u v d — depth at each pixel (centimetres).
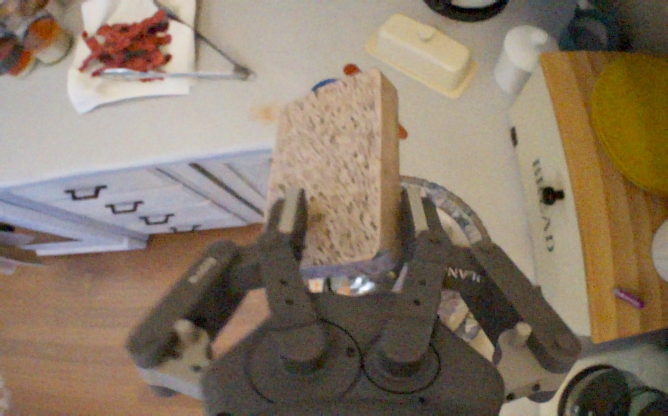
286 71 72.6
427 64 64.3
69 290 168.8
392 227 18.8
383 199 18.6
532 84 52.6
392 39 64.5
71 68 75.5
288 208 17.7
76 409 157.5
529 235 61.5
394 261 18.6
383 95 21.0
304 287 12.8
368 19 72.7
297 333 10.9
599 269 41.3
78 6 84.7
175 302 13.1
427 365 10.7
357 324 12.2
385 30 64.7
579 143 44.4
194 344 12.5
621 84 43.0
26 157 77.6
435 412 7.3
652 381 47.0
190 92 74.5
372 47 70.5
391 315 11.3
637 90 42.8
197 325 13.5
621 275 40.8
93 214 118.7
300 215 17.9
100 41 78.6
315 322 11.2
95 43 78.1
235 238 163.1
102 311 164.6
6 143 79.4
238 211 132.0
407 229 17.2
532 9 69.1
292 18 74.9
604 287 40.8
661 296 39.4
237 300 15.9
